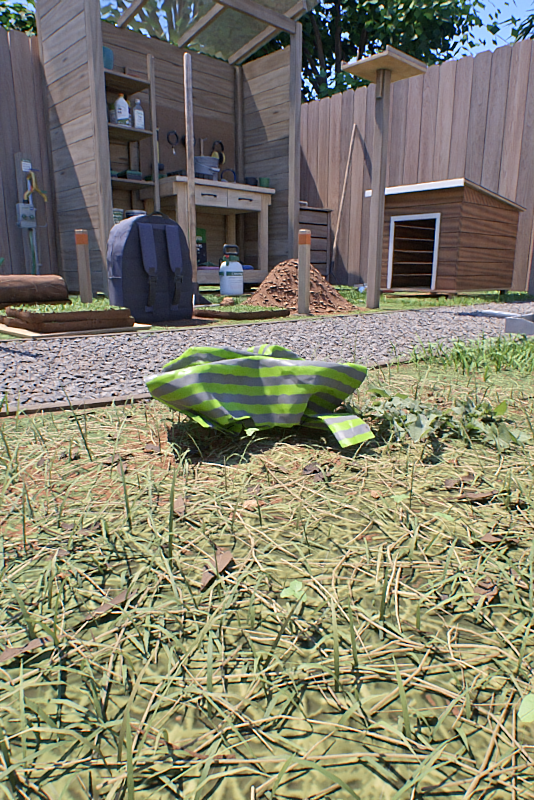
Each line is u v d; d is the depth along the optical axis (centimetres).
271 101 465.1
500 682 26.7
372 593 33.9
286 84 450.1
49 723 23.3
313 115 522.7
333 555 38.4
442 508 45.9
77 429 68.6
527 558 37.5
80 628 30.1
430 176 445.8
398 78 259.0
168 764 22.3
